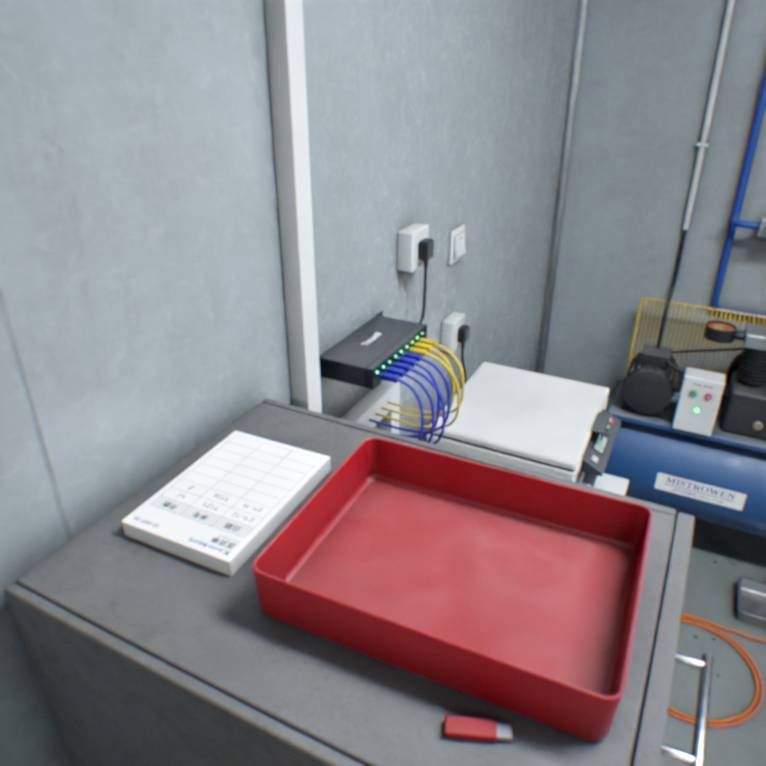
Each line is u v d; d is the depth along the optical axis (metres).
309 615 0.587
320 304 1.133
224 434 0.911
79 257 0.674
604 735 0.501
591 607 0.627
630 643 0.519
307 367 1.071
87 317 0.699
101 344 0.724
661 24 2.200
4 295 0.608
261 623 0.613
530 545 0.706
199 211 0.818
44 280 0.642
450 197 1.570
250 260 0.932
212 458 0.823
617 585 0.653
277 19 0.839
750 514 2.277
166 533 0.696
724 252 2.378
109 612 0.623
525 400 1.661
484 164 1.739
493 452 1.499
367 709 0.533
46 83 0.598
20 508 0.673
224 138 0.829
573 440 1.493
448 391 1.213
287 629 0.607
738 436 2.273
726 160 2.281
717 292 2.446
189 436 0.894
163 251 0.778
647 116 2.339
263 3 0.838
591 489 0.800
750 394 2.209
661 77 2.267
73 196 0.651
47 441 0.686
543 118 2.172
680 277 2.518
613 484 1.835
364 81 1.103
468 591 0.646
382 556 0.691
